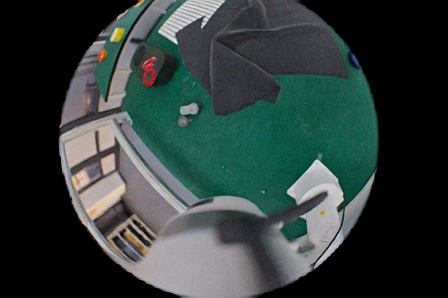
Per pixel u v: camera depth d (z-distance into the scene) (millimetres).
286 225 357
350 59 124
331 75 187
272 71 248
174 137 411
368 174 173
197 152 393
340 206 251
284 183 319
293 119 266
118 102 1554
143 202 2566
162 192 366
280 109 271
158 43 326
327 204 167
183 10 250
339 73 171
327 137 239
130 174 2338
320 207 174
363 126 170
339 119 211
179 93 355
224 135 344
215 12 228
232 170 367
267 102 278
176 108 374
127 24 346
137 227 3104
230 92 296
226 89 296
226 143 348
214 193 421
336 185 197
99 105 1203
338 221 114
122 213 4466
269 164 321
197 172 419
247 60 238
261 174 337
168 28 293
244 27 221
